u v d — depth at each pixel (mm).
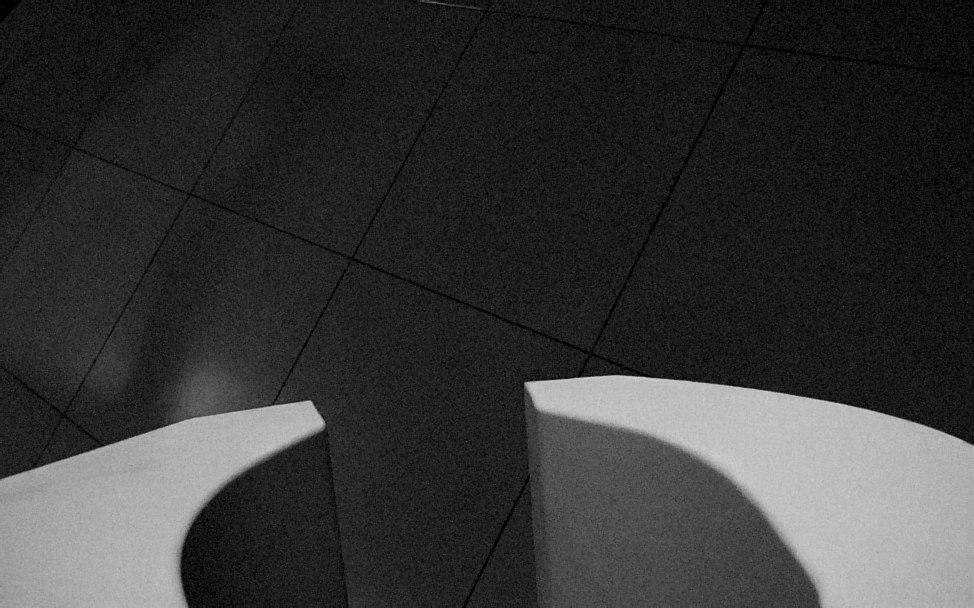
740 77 1548
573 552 79
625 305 1496
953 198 1295
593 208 1599
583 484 75
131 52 2592
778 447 57
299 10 2260
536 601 1384
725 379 1364
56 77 2760
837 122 1428
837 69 1462
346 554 1589
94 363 2147
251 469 65
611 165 1614
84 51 2733
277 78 2201
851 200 1370
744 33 1576
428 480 1561
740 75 1549
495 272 1655
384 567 1540
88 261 2315
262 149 2128
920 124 1360
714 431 63
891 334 1269
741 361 1362
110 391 2079
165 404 1969
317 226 1937
